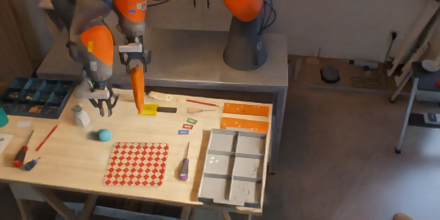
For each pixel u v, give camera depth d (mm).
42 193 1877
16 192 1875
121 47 1617
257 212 1561
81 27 1543
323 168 2626
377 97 3066
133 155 1747
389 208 2422
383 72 3251
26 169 1690
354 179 2566
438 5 2716
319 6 3049
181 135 1826
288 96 3084
